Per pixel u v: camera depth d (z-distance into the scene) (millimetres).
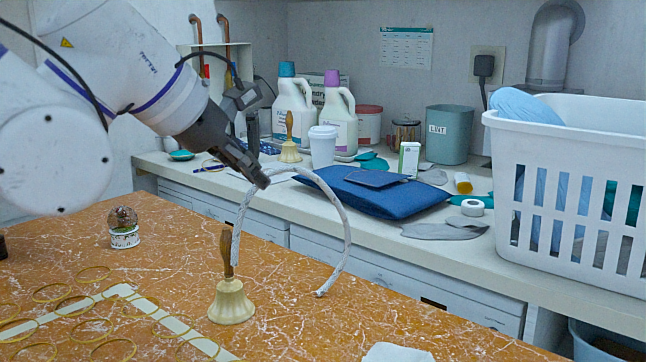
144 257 1055
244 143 1739
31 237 1149
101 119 550
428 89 1727
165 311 858
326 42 1969
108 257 1054
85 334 792
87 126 418
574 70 1410
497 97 929
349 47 1902
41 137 402
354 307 873
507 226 897
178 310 862
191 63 1663
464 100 1650
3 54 403
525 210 863
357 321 832
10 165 396
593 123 1094
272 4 1995
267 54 2029
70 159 417
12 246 1102
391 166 1524
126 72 563
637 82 1314
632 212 836
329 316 846
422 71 1726
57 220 1249
